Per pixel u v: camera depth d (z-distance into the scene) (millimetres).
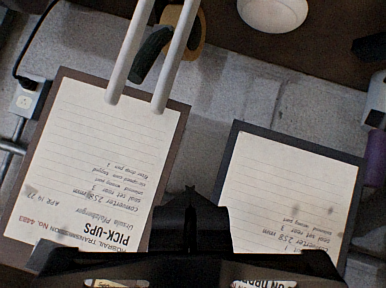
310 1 570
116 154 514
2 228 493
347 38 640
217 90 835
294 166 519
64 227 495
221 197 508
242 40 769
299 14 577
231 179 513
